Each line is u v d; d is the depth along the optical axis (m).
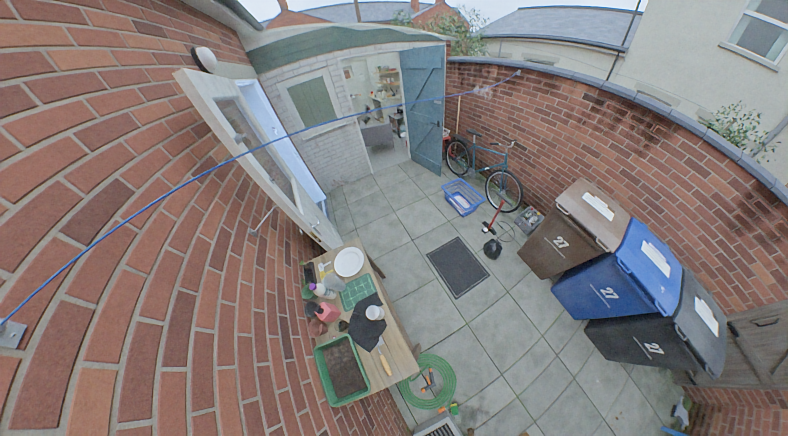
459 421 0.871
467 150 2.326
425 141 2.550
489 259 1.822
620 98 0.676
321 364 0.600
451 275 1.746
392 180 2.877
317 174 2.484
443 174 2.883
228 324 0.327
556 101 1.163
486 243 1.831
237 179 0.641
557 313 1.323
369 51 1.563
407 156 3.371
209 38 0.408
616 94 0.688
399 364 0.645
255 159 0.599
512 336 1.276
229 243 0.480
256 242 0.653
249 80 0.942
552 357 1.074
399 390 1.081
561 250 1.183
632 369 0.738
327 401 0.498
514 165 2.063
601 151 1.008
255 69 1.073
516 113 1.635
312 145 2.112
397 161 3.273
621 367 0.796
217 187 0.487
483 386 1.038
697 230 0.430
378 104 4.714
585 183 1.094
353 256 1.037
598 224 0.838
